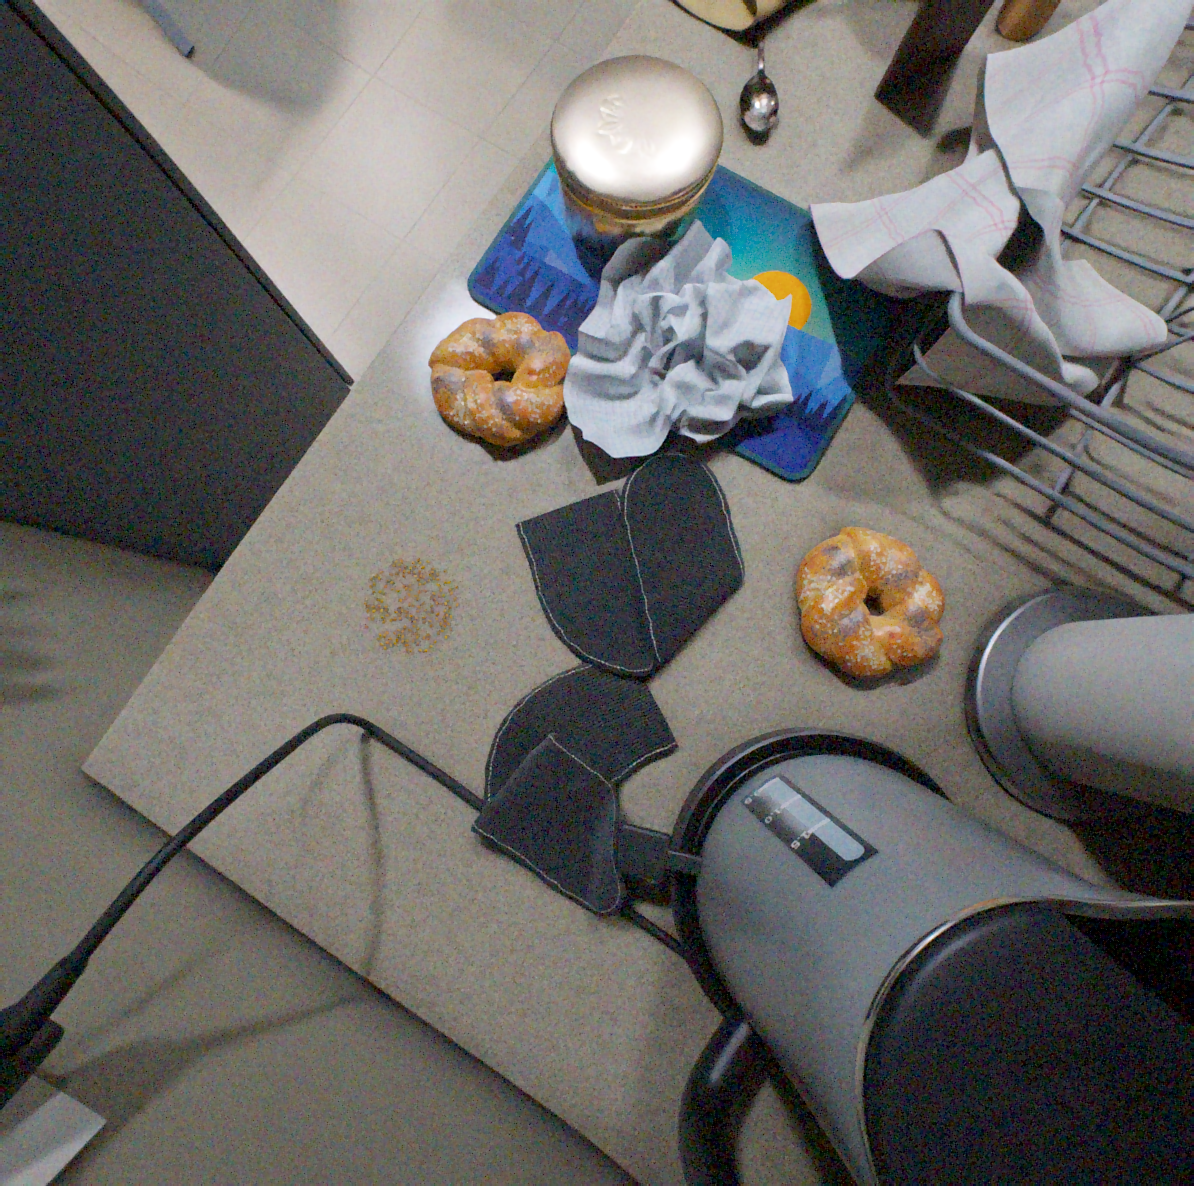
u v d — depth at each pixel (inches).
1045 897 7.86
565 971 15.50
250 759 16.19
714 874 13.42
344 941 15.60
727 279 17.48
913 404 17.41
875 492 17.09
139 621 29.10
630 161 15.26
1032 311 13.25
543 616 16.66
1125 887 15.75
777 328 15.79
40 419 29.12
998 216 13.21
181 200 29.11
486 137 57.96
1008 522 16.97
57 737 17.39
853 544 16.04
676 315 16.61
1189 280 16.87
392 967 15.52
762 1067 15.20
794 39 18.95
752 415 16.89
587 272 17.78
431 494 17.11
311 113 58.37
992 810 15.98
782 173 18.36
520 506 17.06
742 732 16.25
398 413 17.41
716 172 18.18
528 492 17.11
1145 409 17.38
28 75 23.49
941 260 13.11
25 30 23.18
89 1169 9.91
